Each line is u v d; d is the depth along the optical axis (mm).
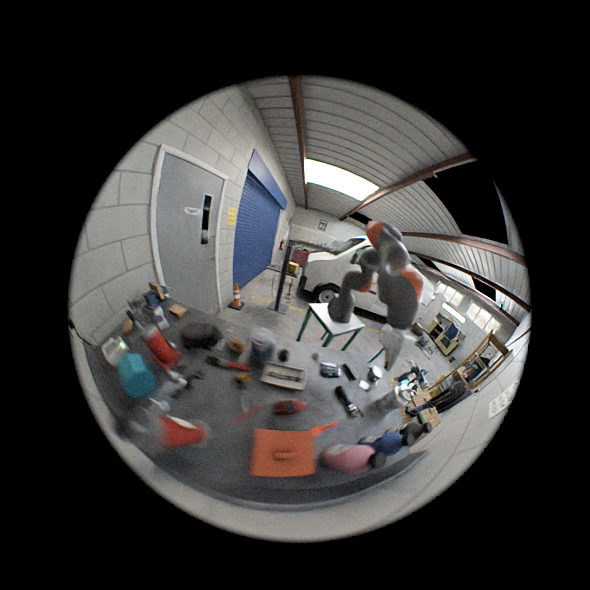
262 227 2600
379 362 601
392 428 234
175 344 332
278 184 1936
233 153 498
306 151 986
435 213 919
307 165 1423
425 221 1397
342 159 1002
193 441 100
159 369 218
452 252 1407
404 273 257
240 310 1946
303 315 2375
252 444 186
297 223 5134
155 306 344
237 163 656
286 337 1759
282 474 109
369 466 84
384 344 332
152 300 366
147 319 308
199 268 1022
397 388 324
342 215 4311
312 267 2359
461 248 978
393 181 965
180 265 737
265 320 1936
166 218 389
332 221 4916
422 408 306
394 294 270
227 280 1739
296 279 4104
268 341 382
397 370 1648
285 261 1718
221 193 784
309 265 2346
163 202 288
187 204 502
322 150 889
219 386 300
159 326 317
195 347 368
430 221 1250
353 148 662
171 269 643
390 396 323
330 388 417
